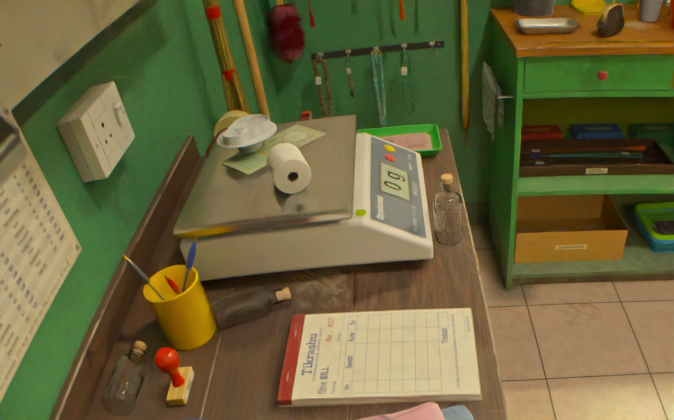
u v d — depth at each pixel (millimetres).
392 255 738
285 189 703
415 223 743
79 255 678
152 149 889
